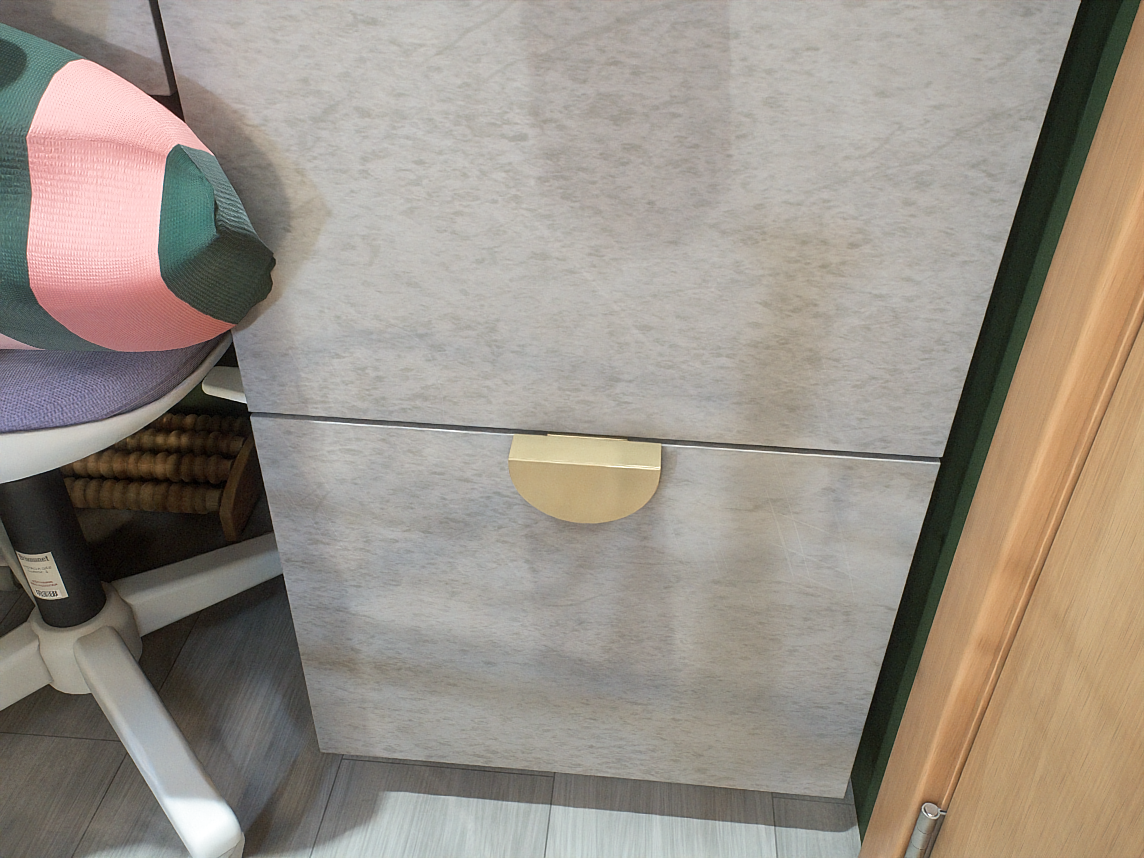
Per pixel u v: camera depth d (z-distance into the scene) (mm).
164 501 1117
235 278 534
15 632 870
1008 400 541
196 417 1226
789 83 498
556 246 560
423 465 662
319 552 718
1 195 459
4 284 469
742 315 575
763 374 597
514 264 569
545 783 902
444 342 604
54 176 461
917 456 629
